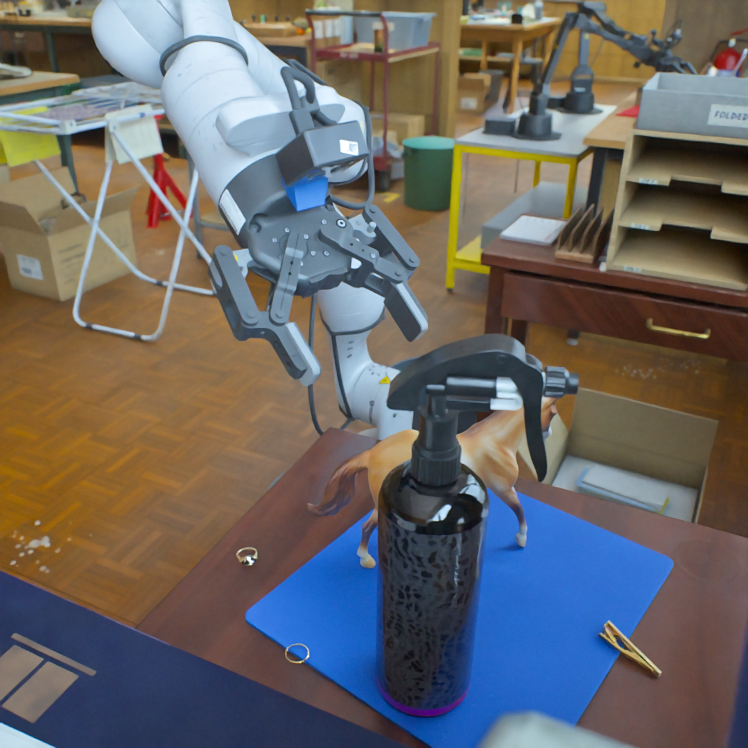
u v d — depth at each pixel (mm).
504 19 6649
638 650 594
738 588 666
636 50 2771
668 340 1367
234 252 495
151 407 2255
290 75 456
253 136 477
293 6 4982
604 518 751
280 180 496
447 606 488
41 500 1860
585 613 635
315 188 493
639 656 596
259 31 4461
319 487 793
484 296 3032
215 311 2881
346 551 701
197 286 3102
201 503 1857
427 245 3577
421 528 458
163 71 549
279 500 773
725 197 1472
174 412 2232
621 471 1810
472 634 523
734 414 2246
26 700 479
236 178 501
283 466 1997
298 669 587
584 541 715
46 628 533
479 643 606
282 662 593
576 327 1433
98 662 507
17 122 2243
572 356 2573
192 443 2088
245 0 5108
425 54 4750
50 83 3087
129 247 3197
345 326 1008
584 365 2516
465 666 532
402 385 439
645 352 2604
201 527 1778
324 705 558
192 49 523
